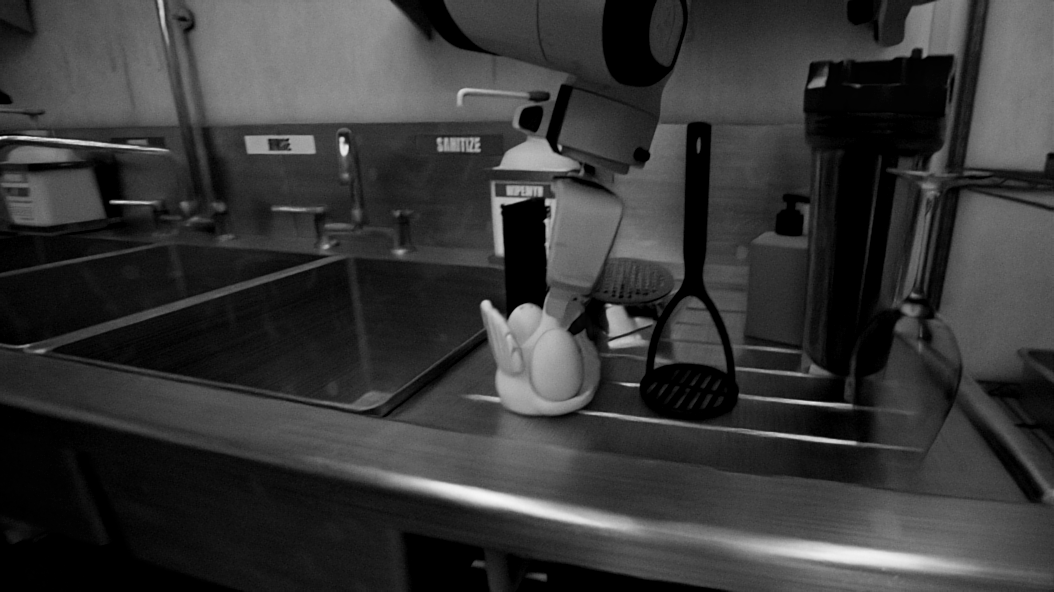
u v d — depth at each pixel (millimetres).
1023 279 837
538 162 782
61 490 562
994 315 864
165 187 1128
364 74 975
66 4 1076
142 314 603
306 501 345
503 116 942
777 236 589
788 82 829
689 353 566
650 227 918
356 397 961
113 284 912
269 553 502
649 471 342
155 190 1137
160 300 997
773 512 304
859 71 423
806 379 508
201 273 1019
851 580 271
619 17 279
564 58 308
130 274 940
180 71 1011
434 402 448
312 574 497
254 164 1056
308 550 485
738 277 831
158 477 506
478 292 891
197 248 1004
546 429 412
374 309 947
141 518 539
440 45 928
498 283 878
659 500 314
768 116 850
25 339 785
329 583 495
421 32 902
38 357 476
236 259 989
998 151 792
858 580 270
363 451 352
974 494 337
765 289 590
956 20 754
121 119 1133
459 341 926
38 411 393
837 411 447
